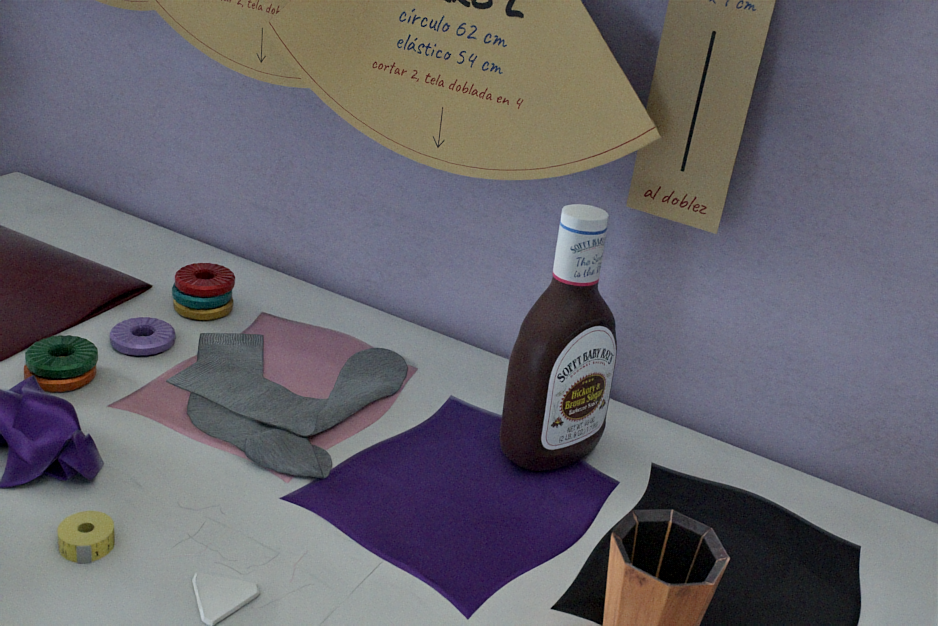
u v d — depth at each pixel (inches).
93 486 32.47
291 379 39.70
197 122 48.25
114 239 48.62
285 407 37.70
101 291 42.90
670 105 35.78
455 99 38.09
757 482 37.81
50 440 33.49
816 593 32.65
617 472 37.14
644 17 36.57
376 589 30.10
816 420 38.73
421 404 39.40
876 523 36.53
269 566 30.35
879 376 37.01
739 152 36.62
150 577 29.28
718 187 35.97
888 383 36.94
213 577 29.38
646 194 37.34
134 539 30.58
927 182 34.00
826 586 33.02
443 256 44.24
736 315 38.80
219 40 43.28
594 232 33.39
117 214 51.21
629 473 37.19
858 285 36.24
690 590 26.78
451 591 30.44
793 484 38.02
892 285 35.68
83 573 29.06
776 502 36.84
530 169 37.62
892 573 34.11
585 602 30.81
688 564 29.32
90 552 29.26
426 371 41.67
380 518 32.99
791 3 34.09
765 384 39.21
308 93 44.65
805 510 36.64
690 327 39.87
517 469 36.44
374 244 45.78
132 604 28.27
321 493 33.71
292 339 42.47
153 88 48.83
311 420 37.24
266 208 48.06
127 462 33.78
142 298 43.85
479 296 44.07
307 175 46.23
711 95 34.98
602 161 36.16
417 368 41.76
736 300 38.59
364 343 42.99
